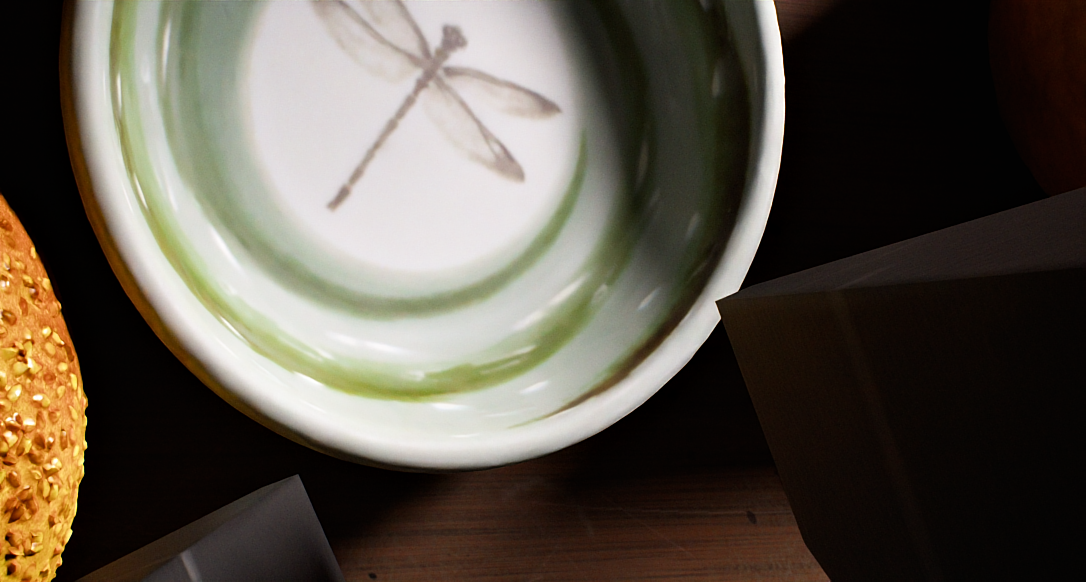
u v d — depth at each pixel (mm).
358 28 247
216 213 237
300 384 233
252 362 228
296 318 241
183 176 235
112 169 219
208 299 231
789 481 71
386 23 249
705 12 260
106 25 219
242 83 240
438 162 252
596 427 246
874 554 62
